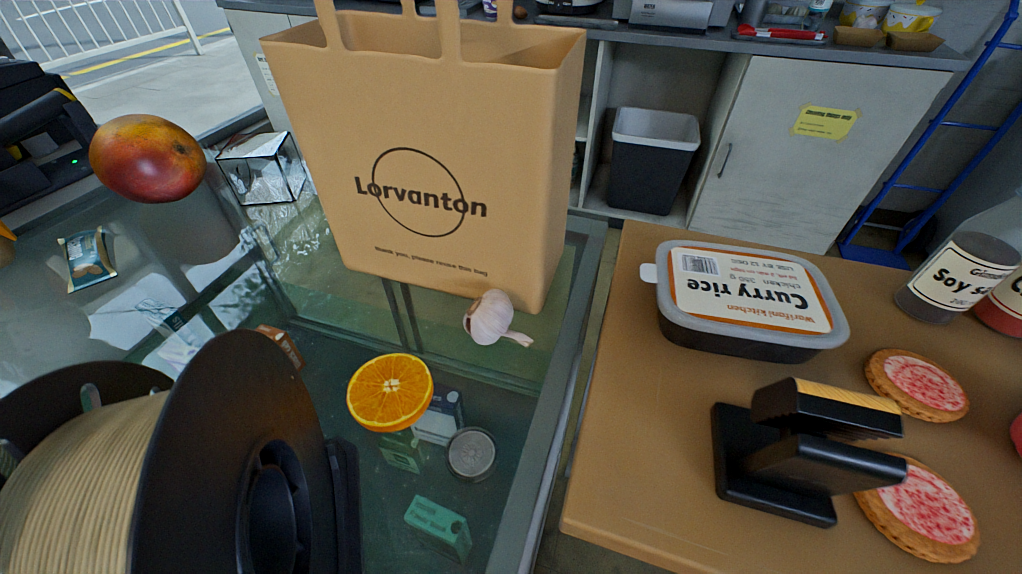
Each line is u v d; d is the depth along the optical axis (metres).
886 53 1.227
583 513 0.303
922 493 0.301
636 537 0.292
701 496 0.311
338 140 0.365
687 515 0.302
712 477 0.321
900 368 0.379
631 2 1.436
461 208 0.375
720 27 1.455
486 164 0.335
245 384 0.196
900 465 0.227
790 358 0.388
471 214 0.376
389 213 0.408
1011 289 0.408
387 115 0.332
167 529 0.126
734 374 0.390
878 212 2.005
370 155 0.366
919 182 1.873
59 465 0.147
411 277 0.466
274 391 0.228
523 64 0.384
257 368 0.213
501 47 0.380
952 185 1.640
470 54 0.393
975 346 0.415
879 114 1.326
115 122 0.523
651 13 1.367
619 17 1.477
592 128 1.674
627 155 1.736
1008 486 0.317
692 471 0.325
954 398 0.357
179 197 0.573
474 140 0.323
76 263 0.476
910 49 1.237
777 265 0.433
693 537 0.292
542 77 0.273
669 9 1.345
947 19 1.496
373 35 0.409
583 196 1.906
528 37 0.367
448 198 0.371
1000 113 1.625
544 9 1.576
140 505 0.118
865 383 0.383
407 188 0.379
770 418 0.277
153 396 0.187
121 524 0.133
